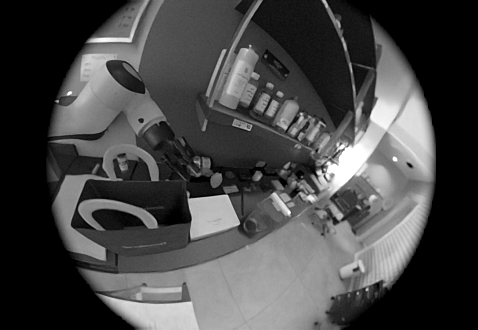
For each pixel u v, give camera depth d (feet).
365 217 6.849
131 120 0.554
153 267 0.545
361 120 3.060
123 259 0.434
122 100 0.384
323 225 5.808
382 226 4.741
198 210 1.033
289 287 2.522
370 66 0.864
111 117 0.397
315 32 0.505
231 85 0.804
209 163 1.646
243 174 2.190
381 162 6.651
